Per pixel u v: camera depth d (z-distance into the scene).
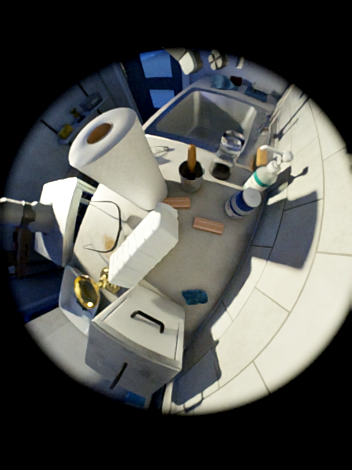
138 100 0.875
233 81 0.335
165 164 0.330
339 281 0.051
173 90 0.689
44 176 0.709
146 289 0.287
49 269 1.123
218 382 0.097
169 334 0.165
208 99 0.399
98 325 0.113
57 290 0.987
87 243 0.330
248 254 0.278
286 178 0.211
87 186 0.408
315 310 0.062
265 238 0.232
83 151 0.095
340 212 0.068
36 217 0.253
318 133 0.103
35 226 0.259
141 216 0.322
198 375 0.141
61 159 0.810
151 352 0.113
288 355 0.056
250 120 0.398
